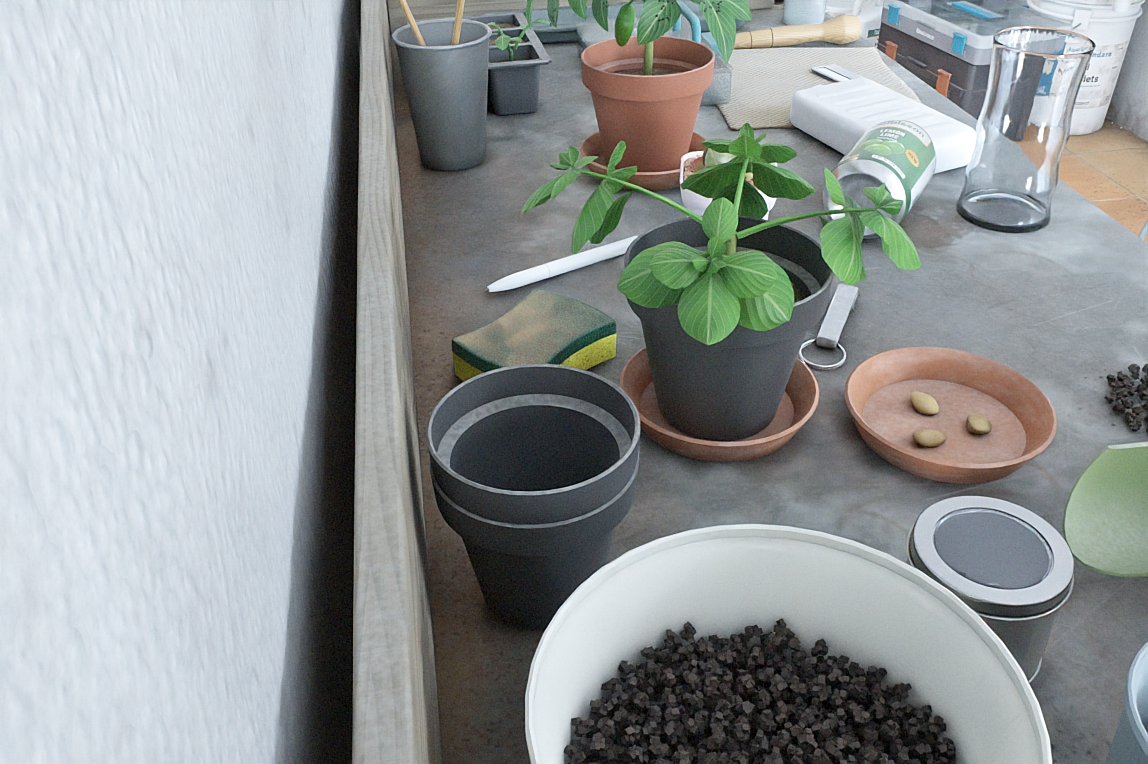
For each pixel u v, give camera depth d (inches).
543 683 13.02
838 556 14.76
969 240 30.36
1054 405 23.50
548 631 13.39
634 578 14.59
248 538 10.97
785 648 15.51
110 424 6.85
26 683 5.14
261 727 10.45
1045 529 16.76
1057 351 25.34
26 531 5.36
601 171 33.65
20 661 5.10
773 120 38.62
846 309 26.16
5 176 5.59
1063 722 16.42
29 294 5.76
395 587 12.60
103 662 6.24
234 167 12.44
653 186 33.44
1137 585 18.83
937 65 117.97
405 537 13.42
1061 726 16.36
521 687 17.28
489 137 38.01
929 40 117.72
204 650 8.49
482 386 18.21
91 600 6.17
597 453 18.34
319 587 15.63
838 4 147.24
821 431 22.90
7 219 5.56
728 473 21.78
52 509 5.75
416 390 24.57
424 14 49.01
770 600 15.42
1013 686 12.74
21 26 6.03
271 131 15.78
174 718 7.47
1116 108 128.24
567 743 13.96
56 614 5.63
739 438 22.38
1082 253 29.55
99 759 6.00
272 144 15.77
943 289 28.00
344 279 25.44
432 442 16.84
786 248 22.68
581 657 14.15
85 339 6.57
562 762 13.61
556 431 18.72
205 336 9.80
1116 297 27.45
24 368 5.58
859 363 25.10
